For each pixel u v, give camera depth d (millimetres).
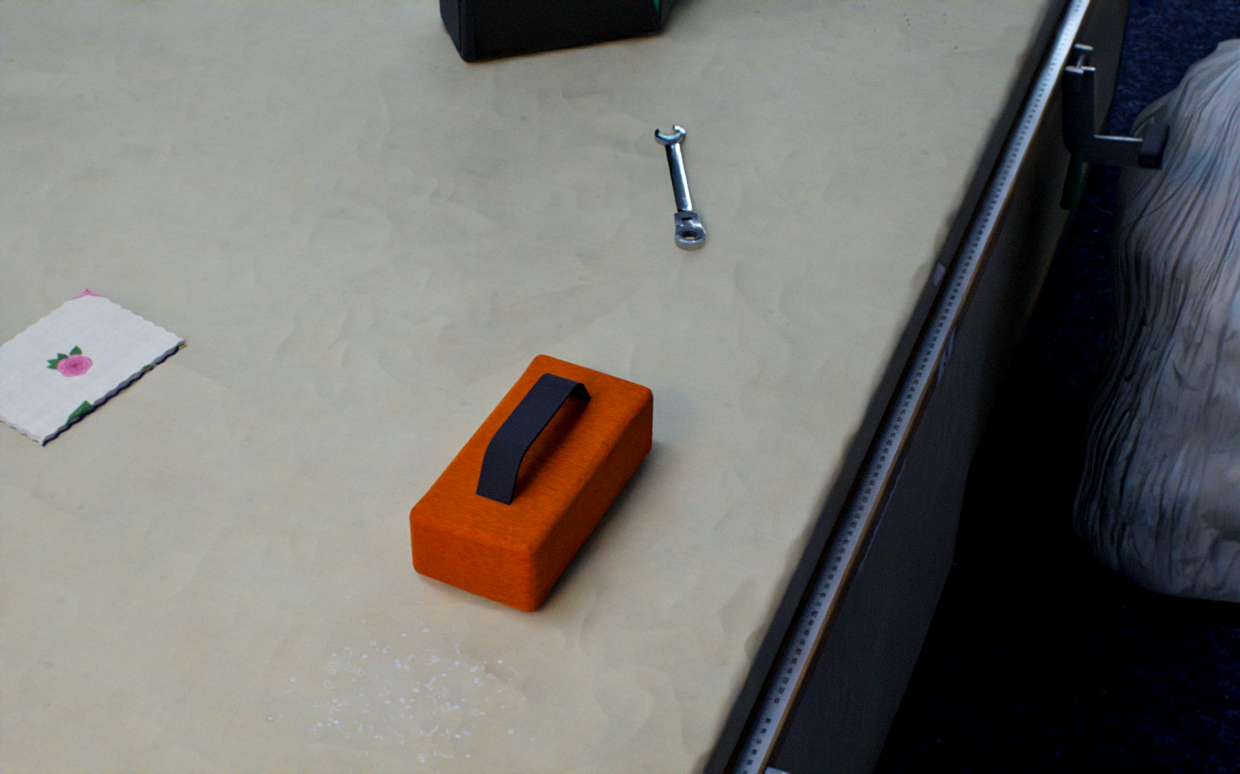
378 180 1952
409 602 1562
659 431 1701
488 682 1505
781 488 1653
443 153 1984
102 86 2066
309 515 1628
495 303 1820
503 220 1908
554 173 1962
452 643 1532
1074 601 2729
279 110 2036
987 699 2607
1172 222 2484
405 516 1628
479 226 1901
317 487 1651
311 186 1945
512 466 1538
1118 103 3578
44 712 1482
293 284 1838
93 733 1468
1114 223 2651
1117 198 2639
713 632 1542
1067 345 3108
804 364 1763
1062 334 3126
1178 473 2555
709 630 1543
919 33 2143
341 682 1504
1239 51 2522
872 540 1980
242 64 2095
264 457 1676
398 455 1678
